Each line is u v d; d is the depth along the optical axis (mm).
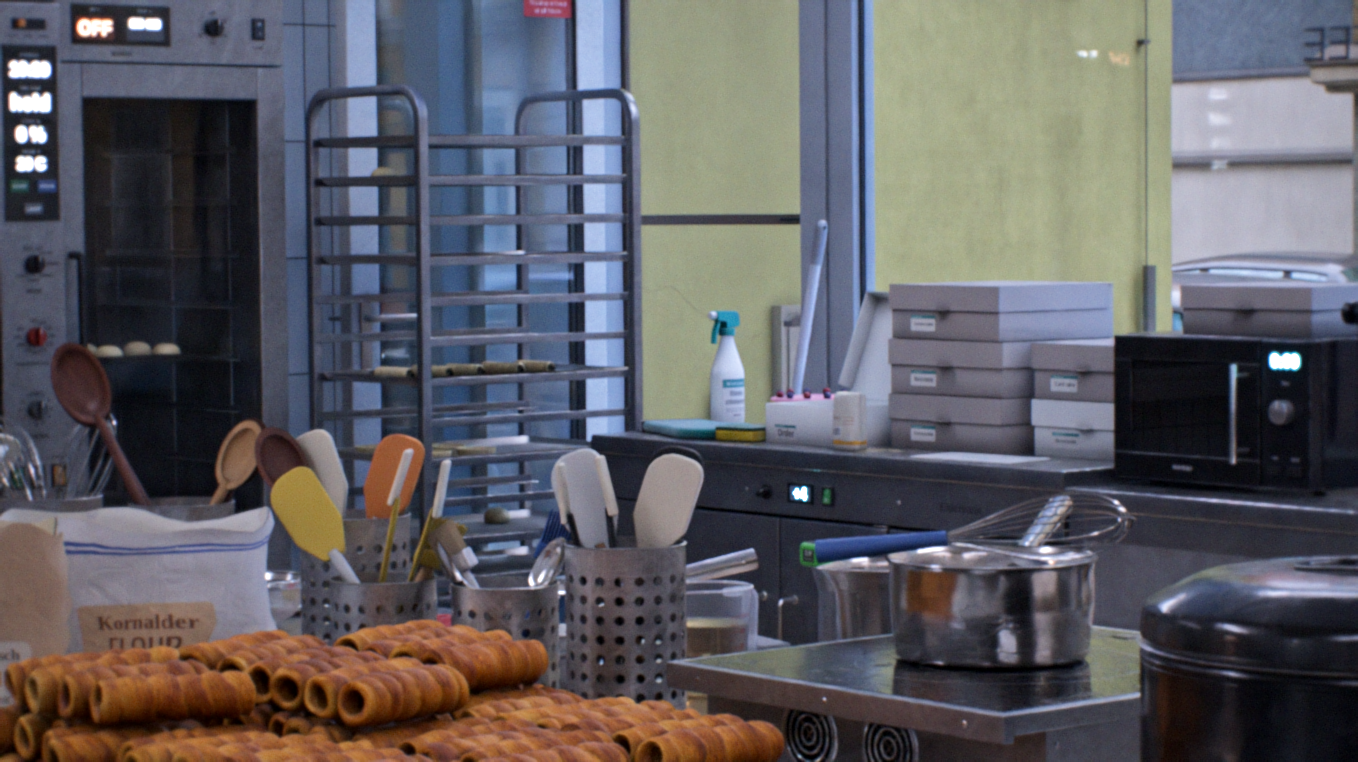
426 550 3394
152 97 7334
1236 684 2286
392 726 2759
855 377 6839
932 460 6190
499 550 7931
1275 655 2265
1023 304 6324
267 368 7548
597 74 8375
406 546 3560
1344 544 5435
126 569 3227
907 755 2778
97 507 3836
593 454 3256
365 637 2999
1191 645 2320
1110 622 6029
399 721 2726
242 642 2948
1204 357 5784
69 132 7206
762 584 6603
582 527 3263
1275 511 5538
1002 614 2861
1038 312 6354
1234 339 5729
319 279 7594
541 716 2808
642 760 2679
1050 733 2656
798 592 6518
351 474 7956
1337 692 2244
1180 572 6144
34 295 6992
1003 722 2623
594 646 3200
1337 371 5642
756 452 6582
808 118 7810
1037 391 6280
